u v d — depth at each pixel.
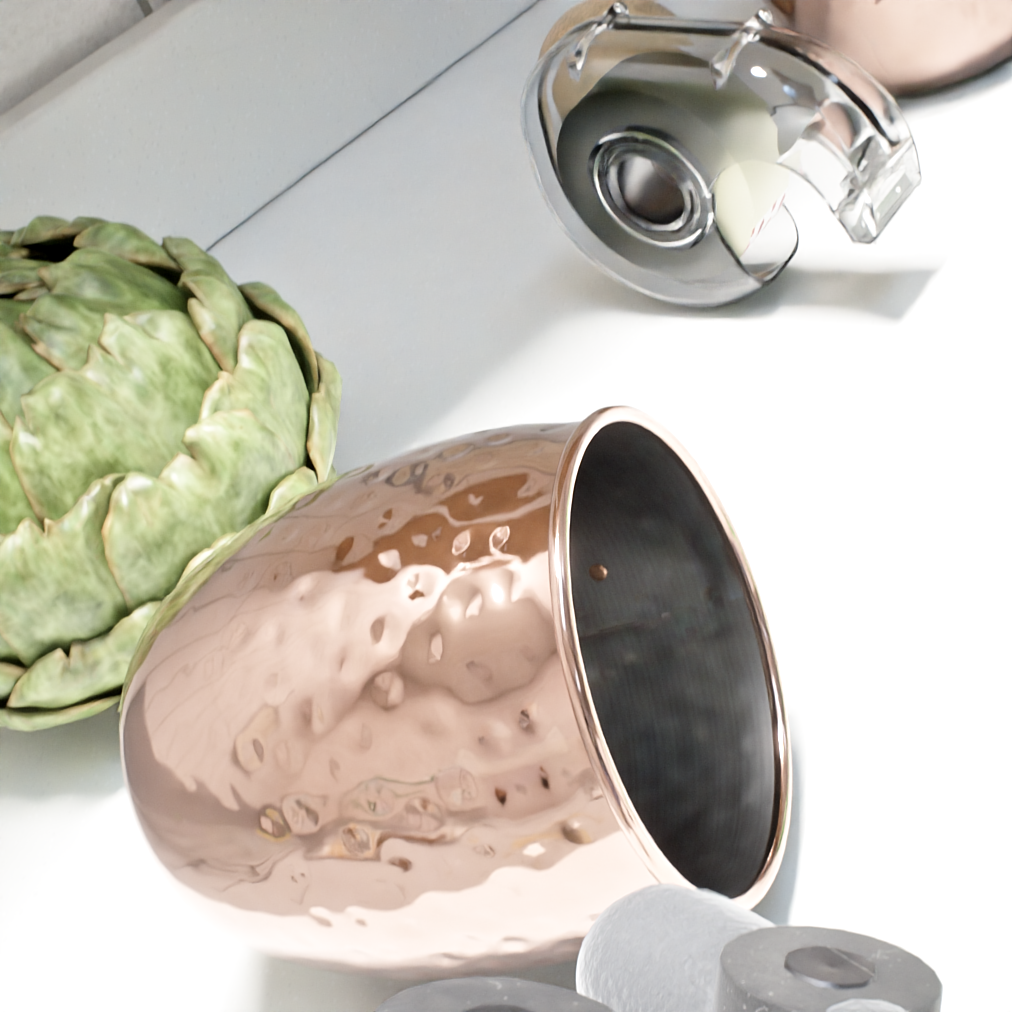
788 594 0.430
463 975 0.347
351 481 0.349
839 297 0.512
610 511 0.387
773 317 0.516
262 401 0.450
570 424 0.342
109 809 0.456
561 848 0.315
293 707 0.326
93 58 0.642
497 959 0.339
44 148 0.626
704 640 0.389
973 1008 0.332
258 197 0.679
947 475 0.442
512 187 0.628
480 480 0.330
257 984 0.396
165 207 0.657
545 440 0.336
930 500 0.437
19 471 0.425
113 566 0.432
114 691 0.469
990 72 0.575
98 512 0.429
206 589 0.350
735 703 0.384
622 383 0.518
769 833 0.362
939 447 0.450
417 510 0.330
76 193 0.636
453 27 0.714
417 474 0.339
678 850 0.376
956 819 0.365
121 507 0.427
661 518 0.383
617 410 0.344
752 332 0.514
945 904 0.351
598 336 0.540
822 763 0.387
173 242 0.477
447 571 0.319
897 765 0.380
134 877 0.435
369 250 0.629
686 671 0.392
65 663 0.438
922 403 0.465
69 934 0.428
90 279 0.452
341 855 0.326
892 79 0.570
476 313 0.574
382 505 0.335
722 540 0.380
